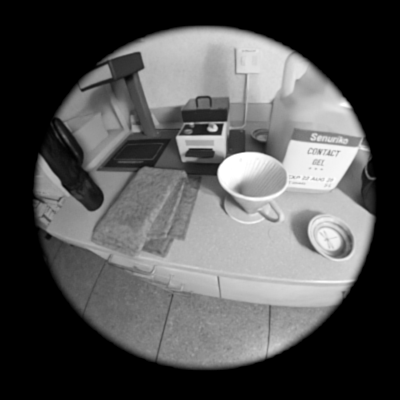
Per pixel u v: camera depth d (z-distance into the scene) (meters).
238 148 0.478
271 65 0.458
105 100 0.655
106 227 0.305
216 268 0.261
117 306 0.970
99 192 0.389
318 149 0.249
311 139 0.239
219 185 0.389
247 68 0.475
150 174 0.391
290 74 0.225
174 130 0.622
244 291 0.535
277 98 0.285
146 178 0.385
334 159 0.255
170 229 0.311
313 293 0.421
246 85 0.519
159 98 0.622
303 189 0.328
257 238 0.288
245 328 0.834
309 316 0.813
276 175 0.274
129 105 0.664
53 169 0.257
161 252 0.285
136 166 0.470
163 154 0.500
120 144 0.589
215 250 0.282
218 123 0.417
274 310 0.877
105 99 0.651
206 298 0.973
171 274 0.506
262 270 0.250
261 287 0.428
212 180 0.404
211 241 0.294
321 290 0.378
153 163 0.469
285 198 0.341
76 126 0.676
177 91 0.589
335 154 0.247
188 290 0.852
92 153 0.588
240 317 0.878
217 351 0.766
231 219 0.321
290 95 0.246
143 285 1.060
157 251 0.287
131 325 0.887
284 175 0.256
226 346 0.780
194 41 0.439
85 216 0.368
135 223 0.300
